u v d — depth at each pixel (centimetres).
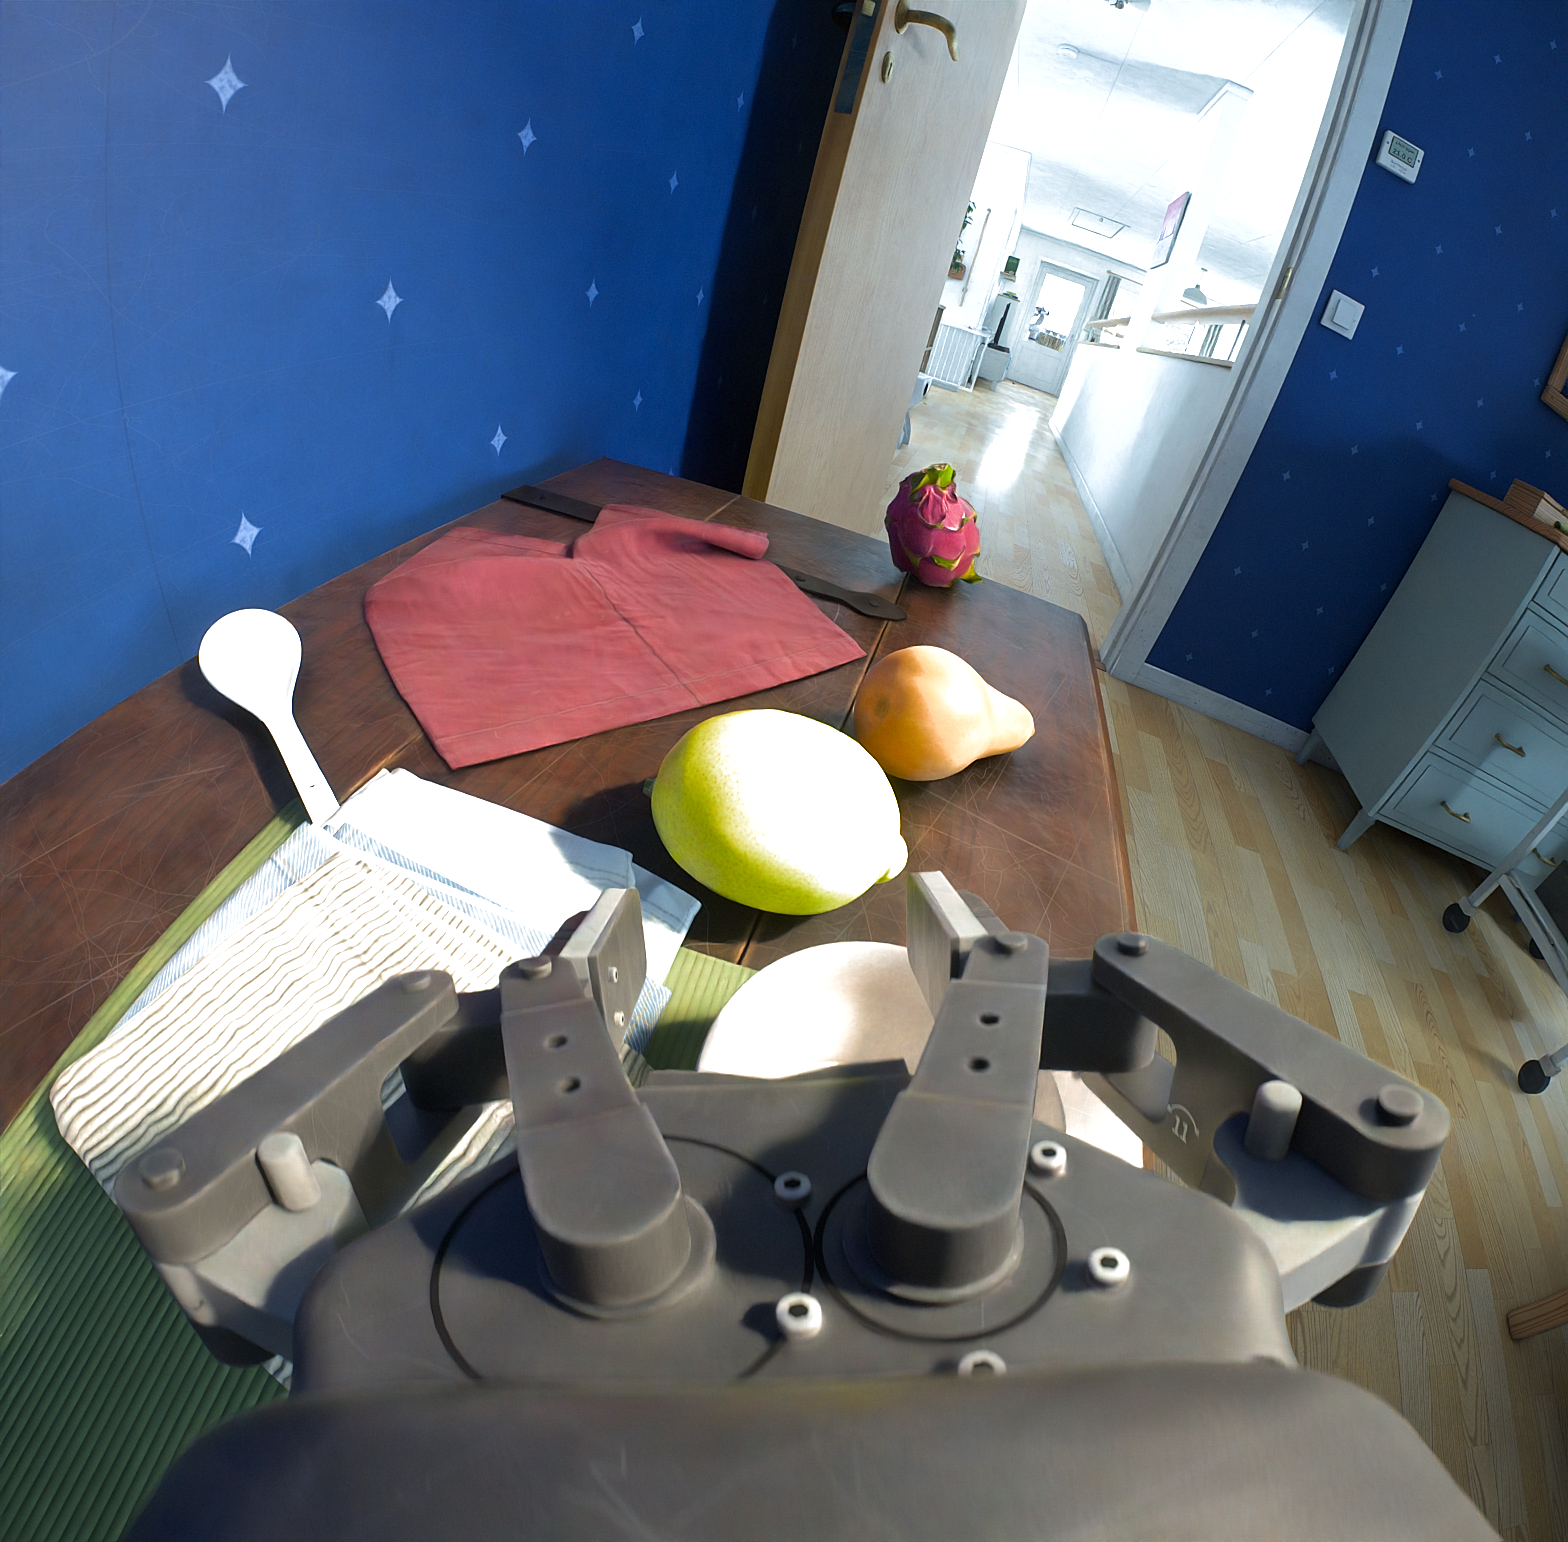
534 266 48.3
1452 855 139.7
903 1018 19.7
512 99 35.9
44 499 19.8
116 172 15.8
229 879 19.2
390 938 17.0
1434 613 113.2
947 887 12.8
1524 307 85.8
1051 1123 15.4
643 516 51.7
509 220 42.8
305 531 38.0
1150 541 211.1
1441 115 72.5
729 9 51.3
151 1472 5.4
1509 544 91.8
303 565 38.9
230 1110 5.3
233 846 20.6
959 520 48.5
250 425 30.6
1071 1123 20.1
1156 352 262.4
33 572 20.4
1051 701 43.8
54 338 17.1
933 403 507.6
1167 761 140.2
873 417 124.5
